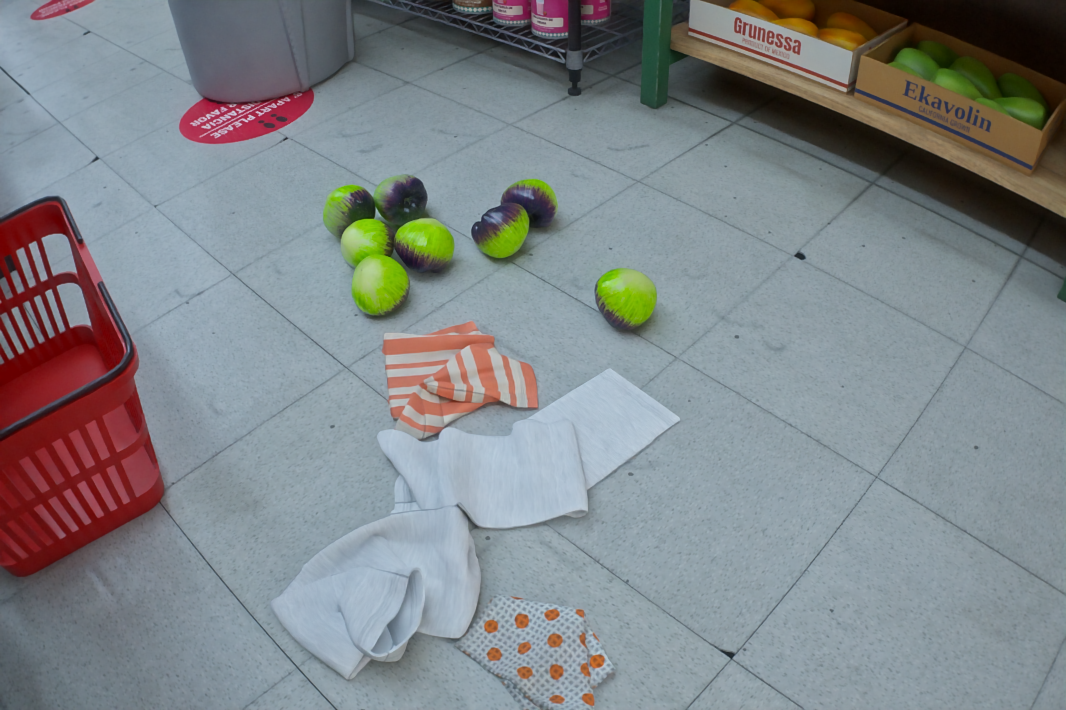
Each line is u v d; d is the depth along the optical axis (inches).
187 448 39.18
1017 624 30.08
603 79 67.21
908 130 49.94
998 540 33.35
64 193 58.31
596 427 39.39
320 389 41.98
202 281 48.98
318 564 33.66
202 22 61.13
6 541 34.50
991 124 46.31
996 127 46.14
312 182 56.71
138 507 35.69
